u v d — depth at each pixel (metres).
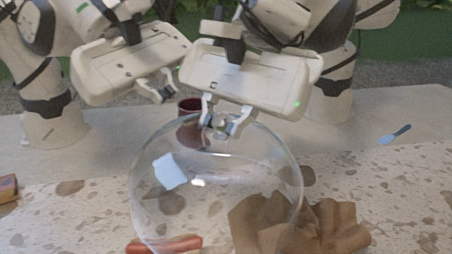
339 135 0.887
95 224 0.591
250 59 0.402
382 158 0.789
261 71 0.391
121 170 0.738
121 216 0.609
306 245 0.453
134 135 0.878
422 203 0.649
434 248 0.550
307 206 0.595
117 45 0.451
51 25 0.479
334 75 0.885
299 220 0.587
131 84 0.463
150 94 0.457
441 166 0.761
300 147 0.831
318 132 0.901
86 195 0.660
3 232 0.572
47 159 0.774
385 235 0.575
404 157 0.793
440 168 0.754
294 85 0.358
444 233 0.580
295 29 0.359
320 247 0.465
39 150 0.808
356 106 1.055
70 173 0.726
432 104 1.074
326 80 0.897
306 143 0.849
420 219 0.610
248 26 0.386
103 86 0.412
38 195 0.659
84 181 0.700
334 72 0.881
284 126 0.930
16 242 0.553
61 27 0.491
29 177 0.712
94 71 0.417
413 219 0.610
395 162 0.774
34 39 0.489
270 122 0.951
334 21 0.462
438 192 0.679
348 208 0.608
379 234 0.576
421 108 1.046
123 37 0.448
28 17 0.482
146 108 1.028
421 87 1.208
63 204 0.637
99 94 0.407
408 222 0.603
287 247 0.478
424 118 0.983
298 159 0.782
